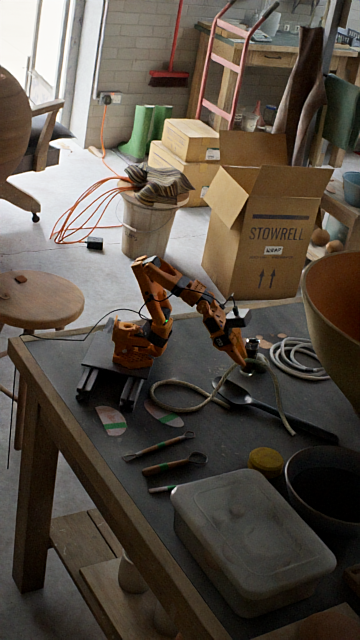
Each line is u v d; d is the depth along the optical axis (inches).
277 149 160.83
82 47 207.69
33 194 183.69
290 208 149.29
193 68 217.43
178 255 168.54
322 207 162.61
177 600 54.40
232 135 157.77
